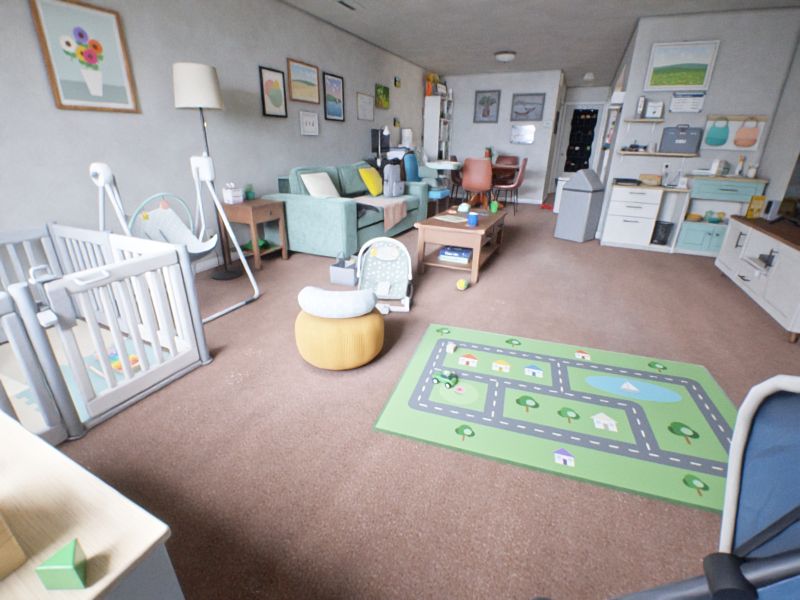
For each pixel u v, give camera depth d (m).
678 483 1.259
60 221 2.320
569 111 8.719
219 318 2.440
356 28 4.475
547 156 7.160
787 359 2.029
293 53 3.863
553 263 3.684
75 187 2.361
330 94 4.513
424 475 1.298
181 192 3.031
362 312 1.790
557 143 8.797
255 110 3.558
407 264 2.782
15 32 1.962
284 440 1.443
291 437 1.459
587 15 3.852
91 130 2.383
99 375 1.801
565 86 8.254
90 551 0.454
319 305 1.740
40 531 0.475
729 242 3.208
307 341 1.791
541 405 1.649
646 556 1.033
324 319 1.798
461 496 1.220
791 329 2.154
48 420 1.333
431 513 1.162
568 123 8.811
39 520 0.490
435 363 1.961
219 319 2.426
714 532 1.096
